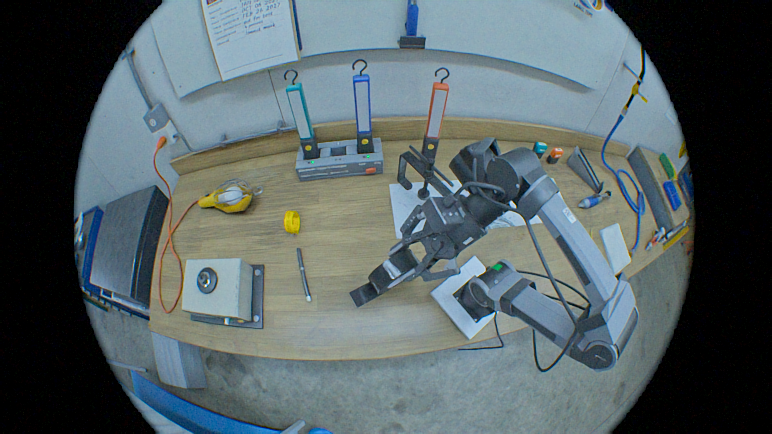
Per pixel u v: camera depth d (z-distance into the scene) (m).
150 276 0.627
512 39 0.462
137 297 0.514
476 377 1.206
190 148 0.649
